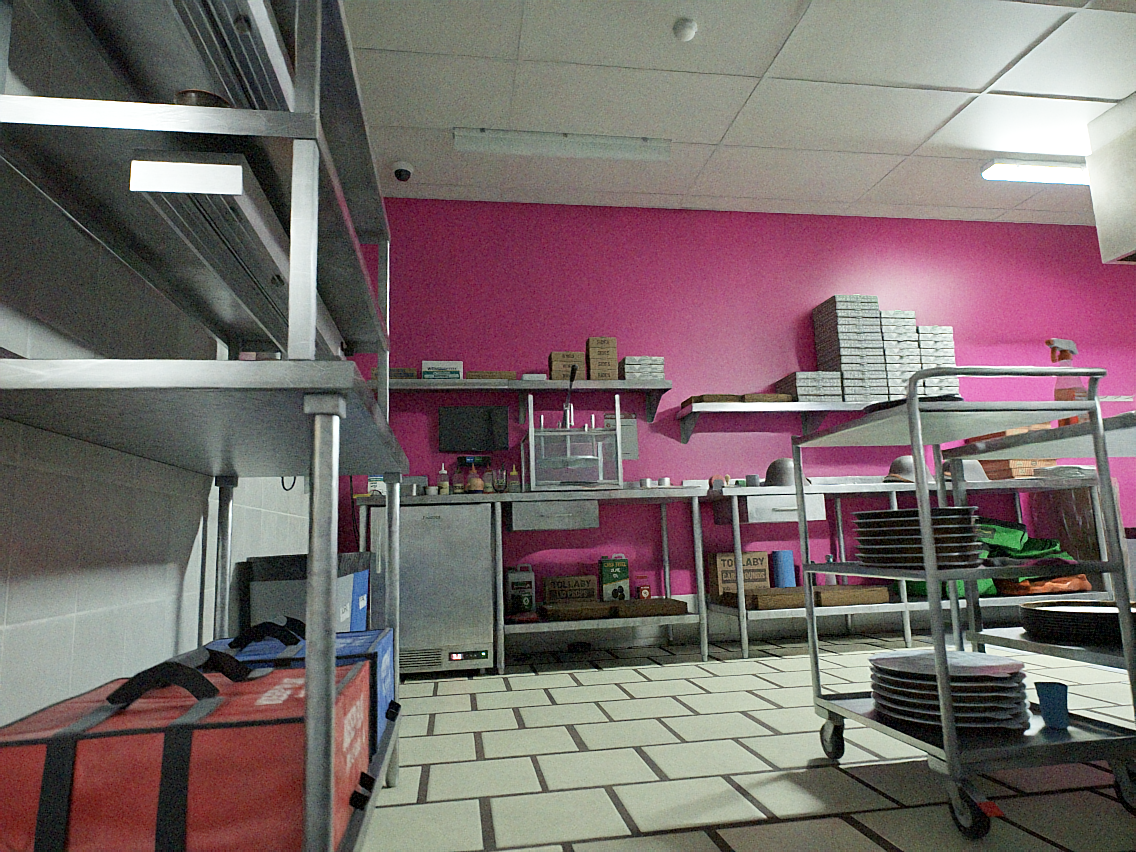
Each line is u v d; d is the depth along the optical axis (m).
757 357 4.761
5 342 1.099
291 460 1.705
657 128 3.890
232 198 1.055
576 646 4.167
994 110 3.836
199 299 1.757
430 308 4.465
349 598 2.573
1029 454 2.253
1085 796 1.700
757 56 3.333
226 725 0.951
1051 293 5.208
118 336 1.471
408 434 4.320
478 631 3.538
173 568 1.745
